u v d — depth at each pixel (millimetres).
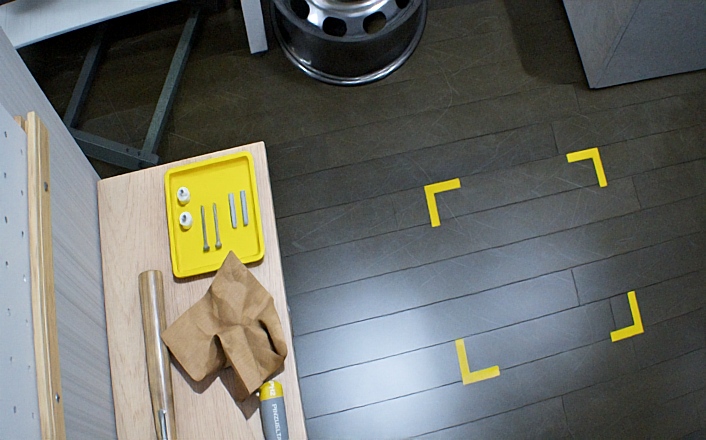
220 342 870
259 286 923
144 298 905
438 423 1630
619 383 1652
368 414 1635
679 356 1669
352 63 1811
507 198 1784
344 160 1811
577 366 1665
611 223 1767
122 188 973
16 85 712
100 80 1877
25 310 613
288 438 863
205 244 940
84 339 830
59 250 789
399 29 1805
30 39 1647
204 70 1883
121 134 1831
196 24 1895
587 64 1845
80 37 1916
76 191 888
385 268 1733
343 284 1722
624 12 1576
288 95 1862
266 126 1837
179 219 957
